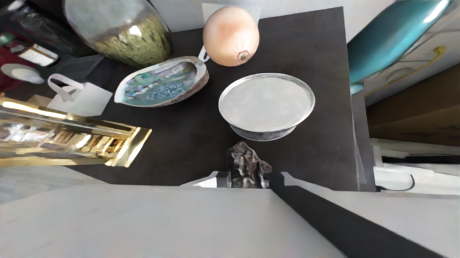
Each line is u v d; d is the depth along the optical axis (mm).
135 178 153
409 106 391
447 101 309
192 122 171
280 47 196
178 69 210
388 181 548
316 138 125
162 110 195
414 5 129
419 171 436
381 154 528
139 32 185
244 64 198
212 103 178
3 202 1041
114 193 51
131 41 188
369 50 172
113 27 170
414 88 387
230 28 133
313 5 257
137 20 178
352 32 293
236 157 119
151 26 192
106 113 226
